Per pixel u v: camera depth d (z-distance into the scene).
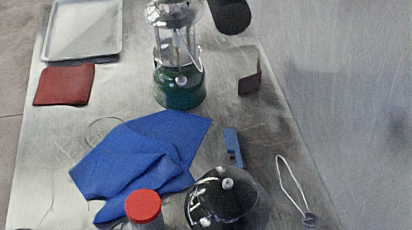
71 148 1.099
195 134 1.126
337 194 0.946
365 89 0.749
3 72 2.670
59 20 1.495
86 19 1.498
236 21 0.190
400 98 0.645
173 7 1.020
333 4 0.826
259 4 1.355
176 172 1.016
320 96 0.960
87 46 1.390
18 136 2.302
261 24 1.366
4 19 3.077
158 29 1.013
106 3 1.569
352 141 0.831
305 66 1.027
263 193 0.711
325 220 0.950
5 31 2.974
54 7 1.520
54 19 1.489
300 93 1.092
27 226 0.946
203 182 0.678
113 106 1.204
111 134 1.111
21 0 3.253
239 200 0.650
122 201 0.958
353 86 0.793
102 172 1.036
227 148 1.073
